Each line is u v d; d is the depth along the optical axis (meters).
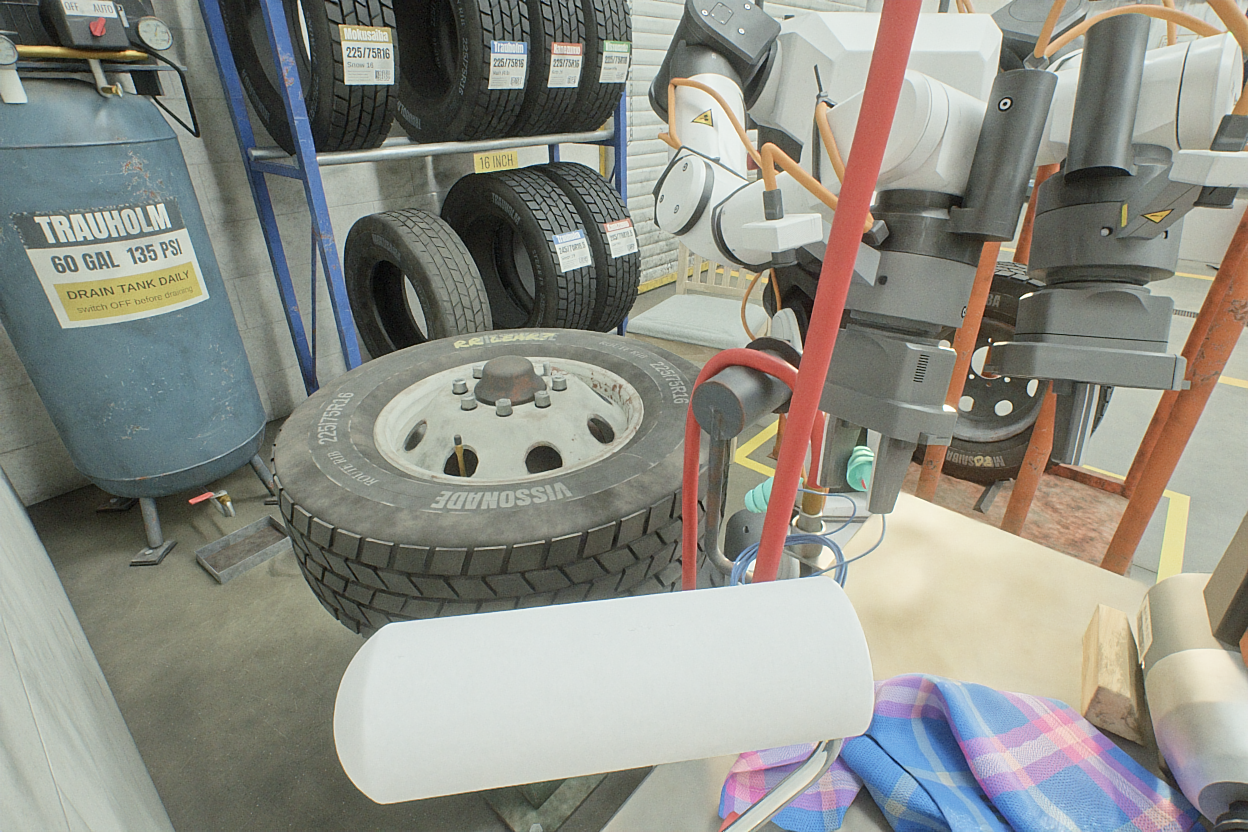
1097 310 0.432
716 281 4.423
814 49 0.712
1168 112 0.402
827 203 0.389
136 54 1.490
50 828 0.382
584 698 0.121
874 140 0.292
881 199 0.427
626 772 1.283
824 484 0.491
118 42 1.429
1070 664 0.443
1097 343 0.433
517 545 0.739
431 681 0.120
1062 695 0.420
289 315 2.290
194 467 1.822
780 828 0.316
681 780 0.368
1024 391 2.151
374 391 1.082
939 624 0.475
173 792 1.245
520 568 0.748
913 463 2.316
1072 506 2.082
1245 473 2.273
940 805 0.329
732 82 0.715
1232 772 0.316
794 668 0.127
